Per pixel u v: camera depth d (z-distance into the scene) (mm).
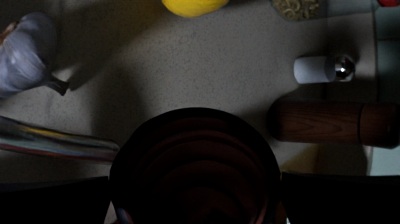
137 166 101
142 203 92
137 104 258
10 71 152
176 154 93
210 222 83
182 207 85
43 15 171
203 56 298
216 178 89
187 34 286
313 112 306
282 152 376
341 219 66
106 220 241
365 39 384
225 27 315
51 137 179
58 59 216
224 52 314
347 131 272
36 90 206
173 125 105
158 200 87
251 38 338
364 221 56
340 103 290
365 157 365
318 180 79
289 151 385
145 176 94
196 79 294
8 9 186
